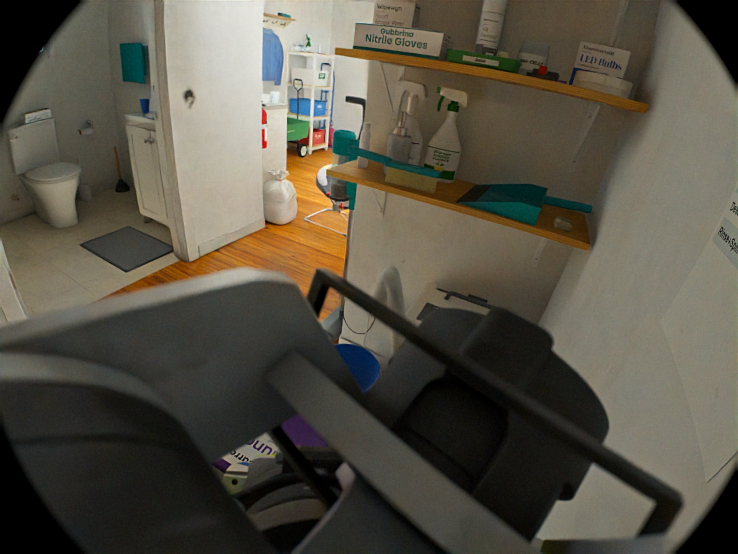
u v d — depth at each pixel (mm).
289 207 2887
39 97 2276
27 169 2291
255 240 2652
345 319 1677
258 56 2186
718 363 237
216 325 54
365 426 59
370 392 90
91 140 2834
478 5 915
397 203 1296
